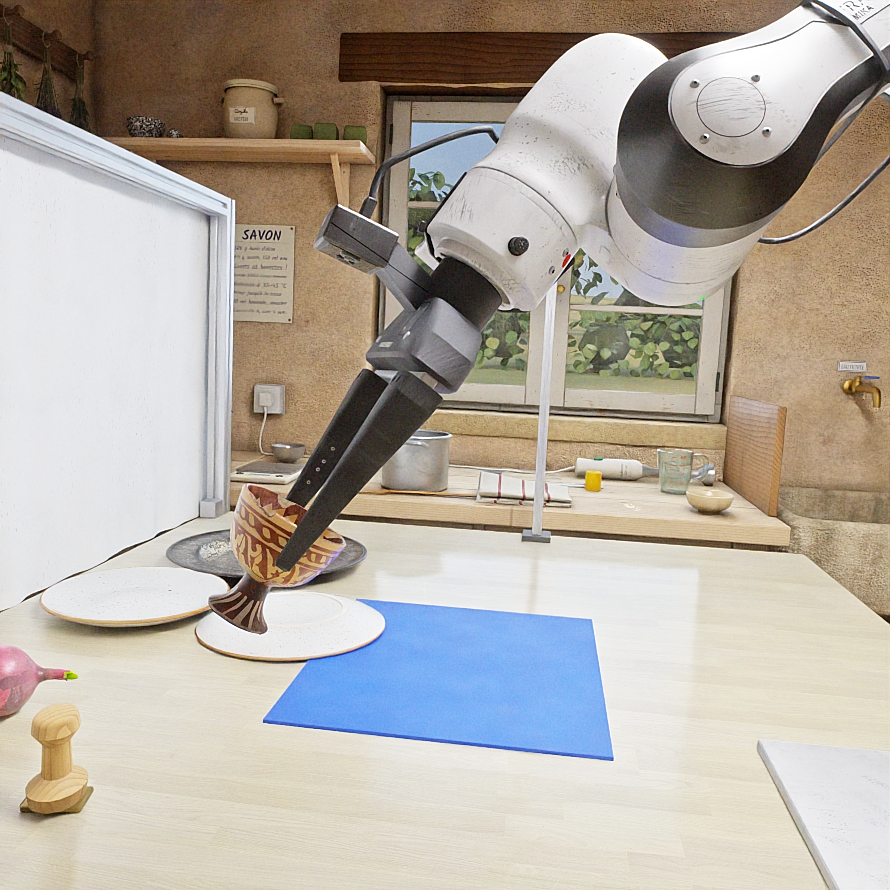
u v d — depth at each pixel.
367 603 1.244
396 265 0.499
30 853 0.621
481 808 0.713
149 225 1.506
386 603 1.249
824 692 0.996
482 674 0.996
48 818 0.666
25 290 1.166
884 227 2.306
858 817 0.701
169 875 0.604
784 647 1.147
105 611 1.138
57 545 1.278
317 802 0.710
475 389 2.588
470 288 0.503
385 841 0.659
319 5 2.423
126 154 1.319
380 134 2.511
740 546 1.845
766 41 0.418
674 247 0.455
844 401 2.359
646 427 2.438
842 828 0.683
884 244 2.312
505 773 0.774
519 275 0.493
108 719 0.842
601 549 1.668
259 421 2.586
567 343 2.538
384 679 0.967
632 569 1.525
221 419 1.798
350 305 2.528
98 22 2.518
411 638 1.106
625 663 1.062
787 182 0.406
